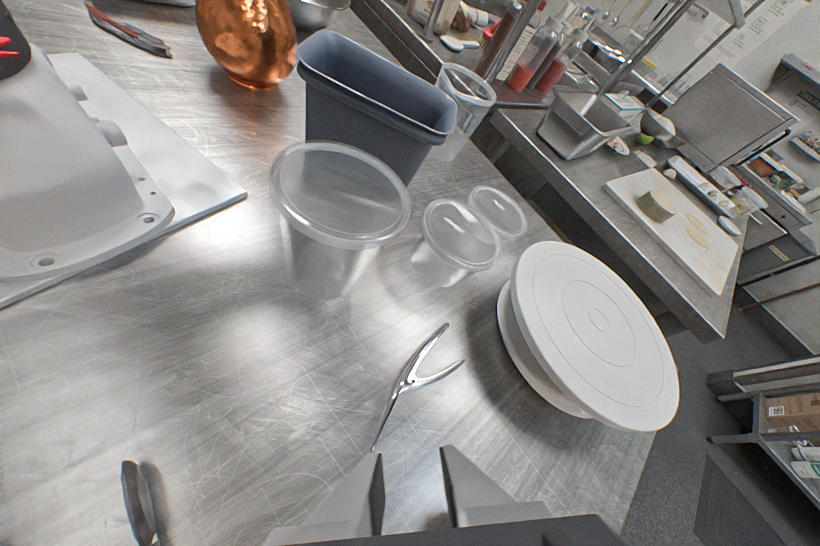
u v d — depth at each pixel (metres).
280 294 0.318
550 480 0.328
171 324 0.264
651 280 0.652
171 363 0.249
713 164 1.333
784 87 2.423
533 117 0.851
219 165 0.376
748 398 1.884
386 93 0.431
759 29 2.414
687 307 0.621
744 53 2.509
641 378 0.364
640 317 0.438
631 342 0.396
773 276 2.831
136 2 0.481
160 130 0.357
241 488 0.226
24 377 0.211
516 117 0.794
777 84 2.443
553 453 0.348
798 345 2.862
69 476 0.196
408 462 0.281
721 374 2.070
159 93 0.399
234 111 0.438
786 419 1.637
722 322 0.628
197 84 0.437
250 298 0.303
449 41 0.872
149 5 0.490
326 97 0.359
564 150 0.742
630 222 0.720
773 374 1.812
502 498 0.092
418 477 0.278
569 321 0.366
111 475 0.203
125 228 0.274
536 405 0.374
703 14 2.597
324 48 0.385
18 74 0.210
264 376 0.271
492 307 0.435
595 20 2.866
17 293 0.227
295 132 0.467
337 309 0.335
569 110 0.690
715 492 1.571
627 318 0.423
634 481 0.372
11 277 0.225
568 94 0.756
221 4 0.374
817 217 2.524
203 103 0.421
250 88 0.472
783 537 1.603
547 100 1.008
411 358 0.331
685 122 1.353
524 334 0.338
